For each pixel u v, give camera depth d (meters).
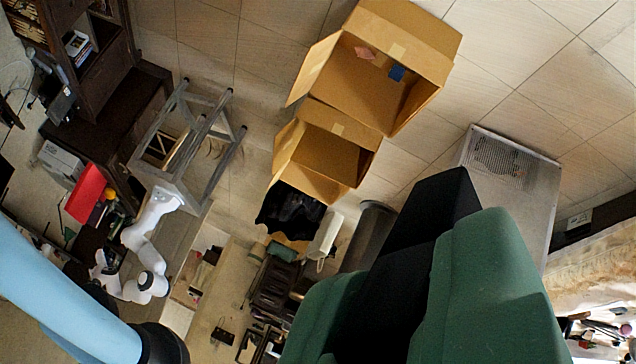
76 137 2.011
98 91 1.917
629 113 1.419
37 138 1.944
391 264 0.064
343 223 3.598
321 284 0.069
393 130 1.683
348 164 2.223
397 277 0.059
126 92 2.183
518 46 1.387
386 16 1.310
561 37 1.265
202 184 4.028
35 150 1.973
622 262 1.579
